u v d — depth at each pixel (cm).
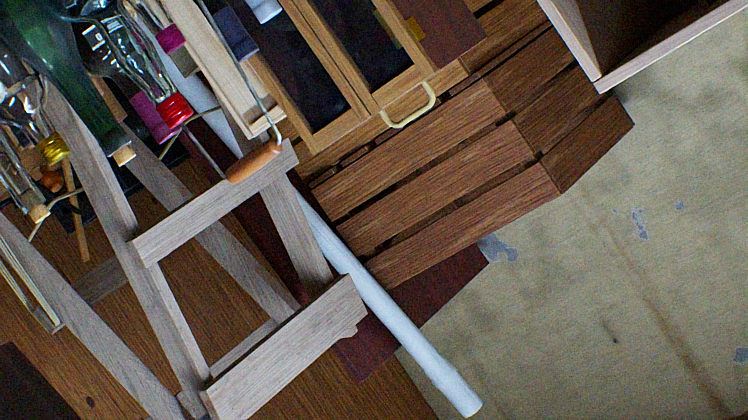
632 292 265.6
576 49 152.0
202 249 285.2
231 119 219.4
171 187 234.1
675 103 242.8
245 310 286.2
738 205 244.6
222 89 203.2
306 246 222.5
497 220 229.3
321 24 182.2
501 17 230.5
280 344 211.2
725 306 255.2
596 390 280.8
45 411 8.2
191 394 204.2
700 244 252.5
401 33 175.7
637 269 262.6
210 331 278.6
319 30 182.8
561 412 288.4
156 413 211.0
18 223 260.0
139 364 210.3
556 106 228.9
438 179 232.3
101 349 211.7
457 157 228.2
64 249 264.3
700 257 253.7
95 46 152.1
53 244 263.1
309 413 286.6
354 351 244.2
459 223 233.8
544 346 283.4
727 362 260.3
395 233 242.4
